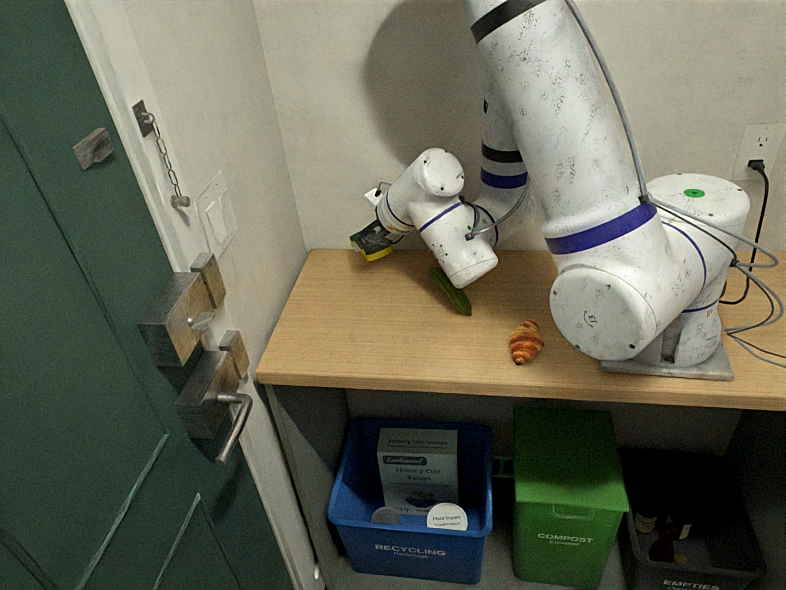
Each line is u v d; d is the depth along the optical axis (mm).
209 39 983
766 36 1066
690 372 1025
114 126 749
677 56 1104
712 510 1699
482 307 1235
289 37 1182
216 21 1007
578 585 1650
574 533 1484
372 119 1261
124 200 770
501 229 1147
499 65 798
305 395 1405
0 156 583
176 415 907
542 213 1340
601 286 818
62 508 676
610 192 807
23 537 623
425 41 1148
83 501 710
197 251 920
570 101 779
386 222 1199
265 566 1293
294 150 1333
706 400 1015
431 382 1088
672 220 897
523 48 769
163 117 852
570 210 827
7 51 591
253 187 1168
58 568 674
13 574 613
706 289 956
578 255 836
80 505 705
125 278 775
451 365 1109
